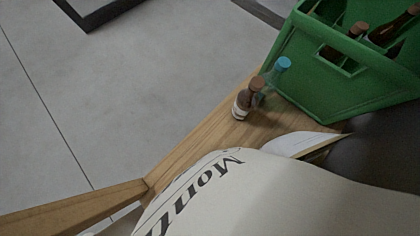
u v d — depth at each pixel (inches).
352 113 13.89
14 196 20.60
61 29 33.67
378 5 17.25
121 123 24.96
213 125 18.49
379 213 2.54
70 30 33.55
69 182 21.38
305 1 12.04
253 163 4.36
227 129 18.29
